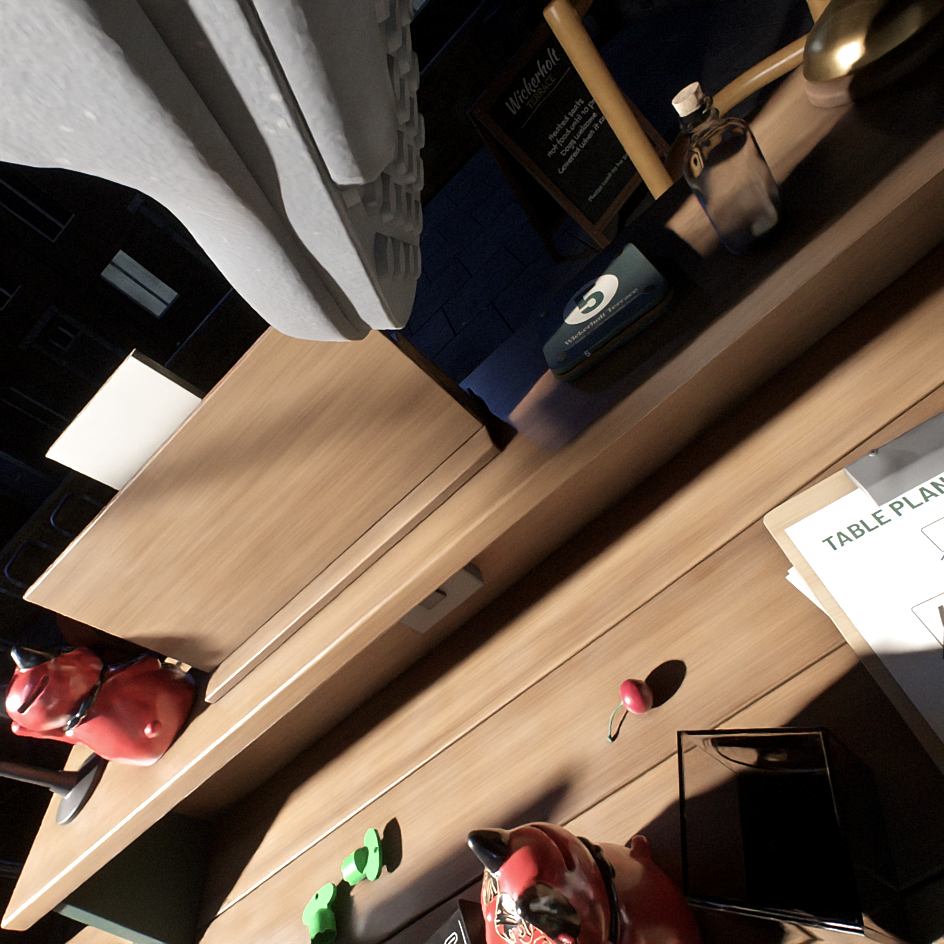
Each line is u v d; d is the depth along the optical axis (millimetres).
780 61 2035
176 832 669
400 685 623
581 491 546
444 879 455
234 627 496
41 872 545
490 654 560
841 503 397
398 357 396
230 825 686
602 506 562
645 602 479
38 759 2985
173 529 432
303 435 413
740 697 384
